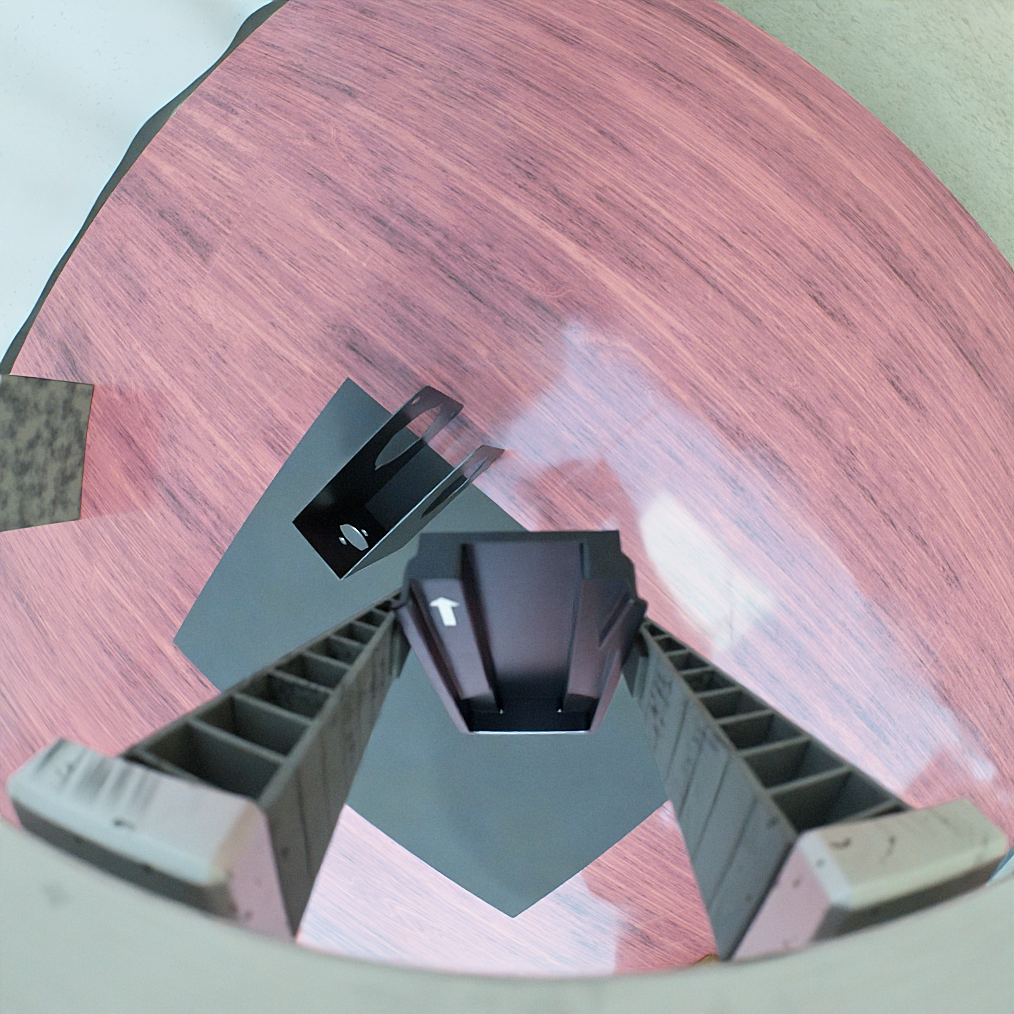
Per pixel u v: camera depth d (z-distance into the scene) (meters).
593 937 0.438
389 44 0.377
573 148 0.375
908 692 0.386
